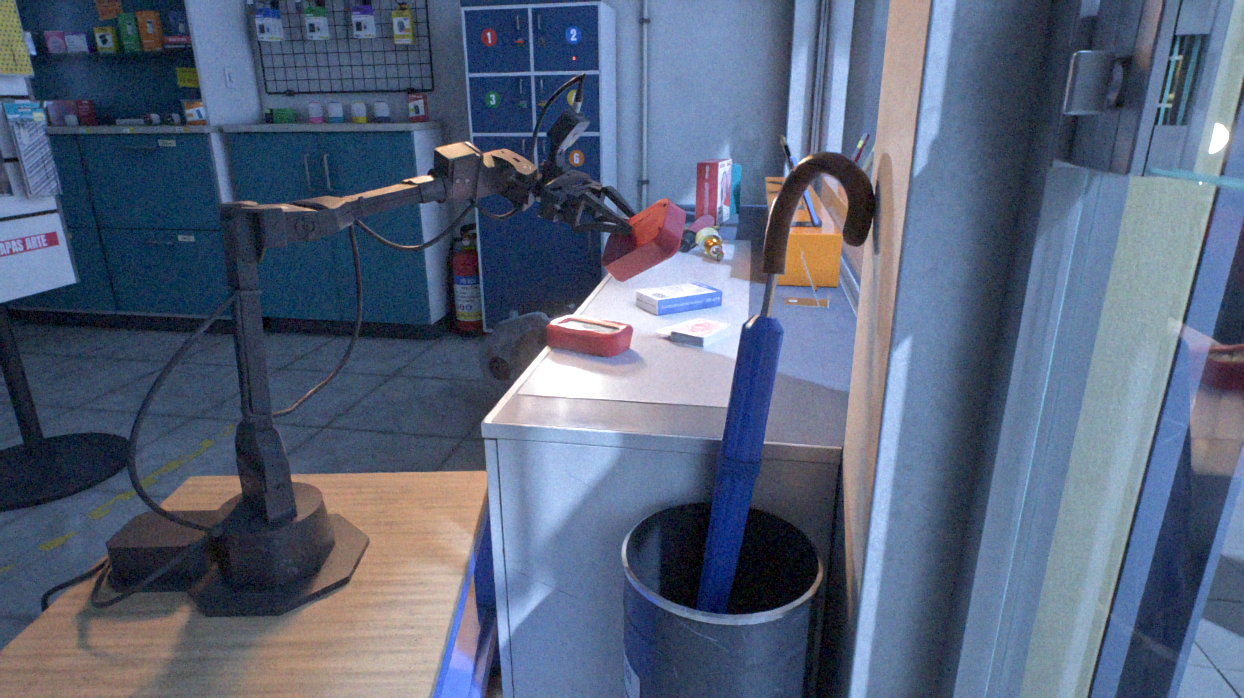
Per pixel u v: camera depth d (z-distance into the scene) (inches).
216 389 99.57
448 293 122.56
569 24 98.02
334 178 111.01
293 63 118.66
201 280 118.70
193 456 80.50
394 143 107.39
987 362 22.15
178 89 123.53
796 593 31.80
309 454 80.57
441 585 34.61
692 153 110.98
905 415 23.17
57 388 100.77
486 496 43.07
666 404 36.40
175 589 34.38
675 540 33.54
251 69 119.20
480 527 41.19
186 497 42.77
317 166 110.92
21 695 28.45
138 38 117.70
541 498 35.38
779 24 103.06
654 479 33.84
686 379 39.52
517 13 98.86
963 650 23.50
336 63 117.27
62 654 30.56
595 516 35.11
